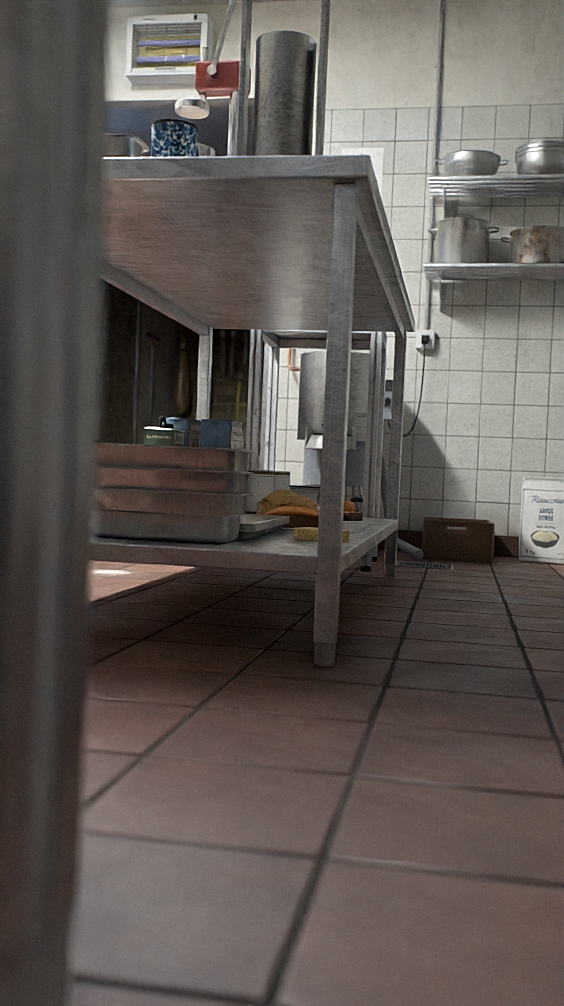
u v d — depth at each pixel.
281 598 2.705
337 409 1.748
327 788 1.084
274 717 1.387
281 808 1.013
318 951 0.715
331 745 1.256
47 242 0.463
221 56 4.801
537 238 4.269
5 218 0.435
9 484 0.437
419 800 1.058
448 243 4.370
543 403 4.562
